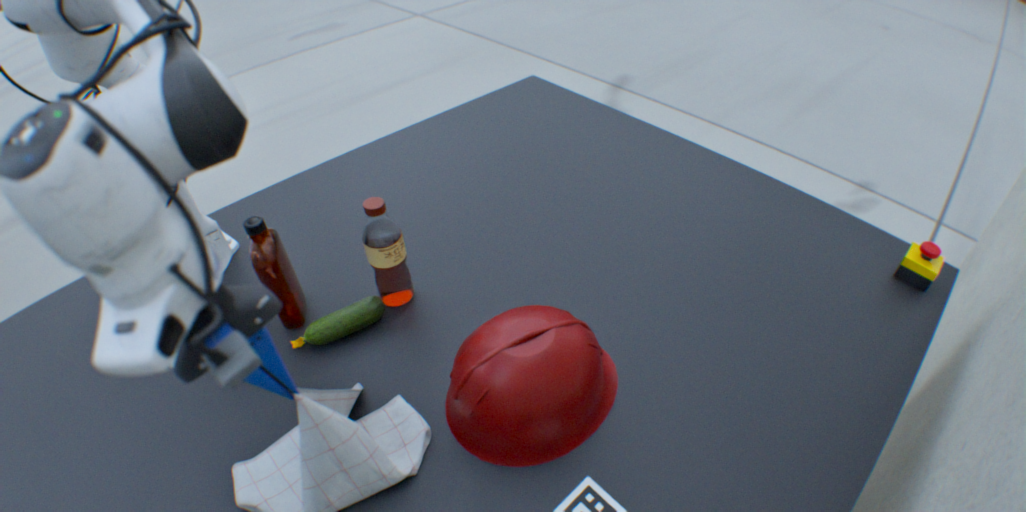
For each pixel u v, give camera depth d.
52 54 0.605
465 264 0.986
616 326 0.869
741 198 1.139
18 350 0.822
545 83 1.598
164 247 0.356
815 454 0.689
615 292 0.928
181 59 0.375
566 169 1.232
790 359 0.812
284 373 0.532
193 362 0.434
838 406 0.744
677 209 1.110
